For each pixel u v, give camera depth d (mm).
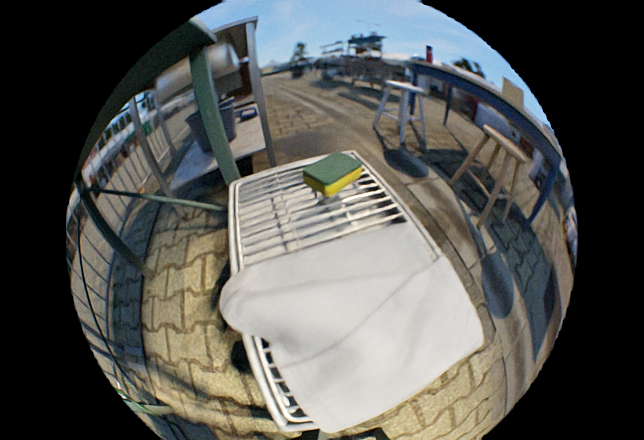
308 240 309
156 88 248
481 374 279
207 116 277
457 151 1120
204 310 506
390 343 167
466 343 149
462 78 556
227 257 628
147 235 734
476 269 535
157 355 362
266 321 168
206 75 191
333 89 2660
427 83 3613
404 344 168
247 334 189
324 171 300
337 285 197
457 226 665
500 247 578
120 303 456
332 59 3140
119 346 256
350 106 1706
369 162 943
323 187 293
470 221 677
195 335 448
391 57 7546
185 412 232
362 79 2750
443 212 714
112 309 409
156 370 313
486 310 432
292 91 2781
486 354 323
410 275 207
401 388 135
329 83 3476
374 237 254
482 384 247
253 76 417
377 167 913
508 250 557
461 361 346
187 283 564
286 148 1076
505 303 417
